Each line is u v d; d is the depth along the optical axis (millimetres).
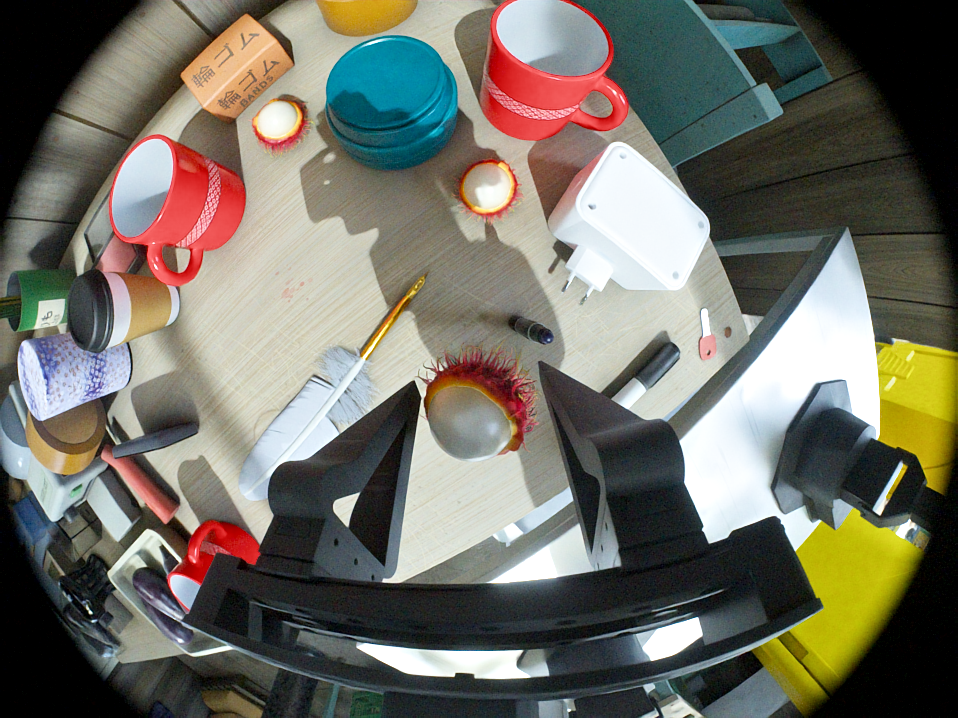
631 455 66
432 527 305
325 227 246
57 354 151
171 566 277
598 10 201
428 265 258
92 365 192
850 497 229
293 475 80
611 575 56
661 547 54
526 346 276
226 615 56
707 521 325
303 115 223
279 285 252
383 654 337
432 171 243
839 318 289
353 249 252
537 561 313
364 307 261
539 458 297
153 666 1173
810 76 249
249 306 253
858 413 328
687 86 199
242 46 163
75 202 189
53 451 152
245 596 62
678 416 325
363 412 278
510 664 355
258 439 277
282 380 268
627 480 65
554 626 53
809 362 295
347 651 1368
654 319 279
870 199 346
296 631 77
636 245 198
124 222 154
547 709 91
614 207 192
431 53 169
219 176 192
